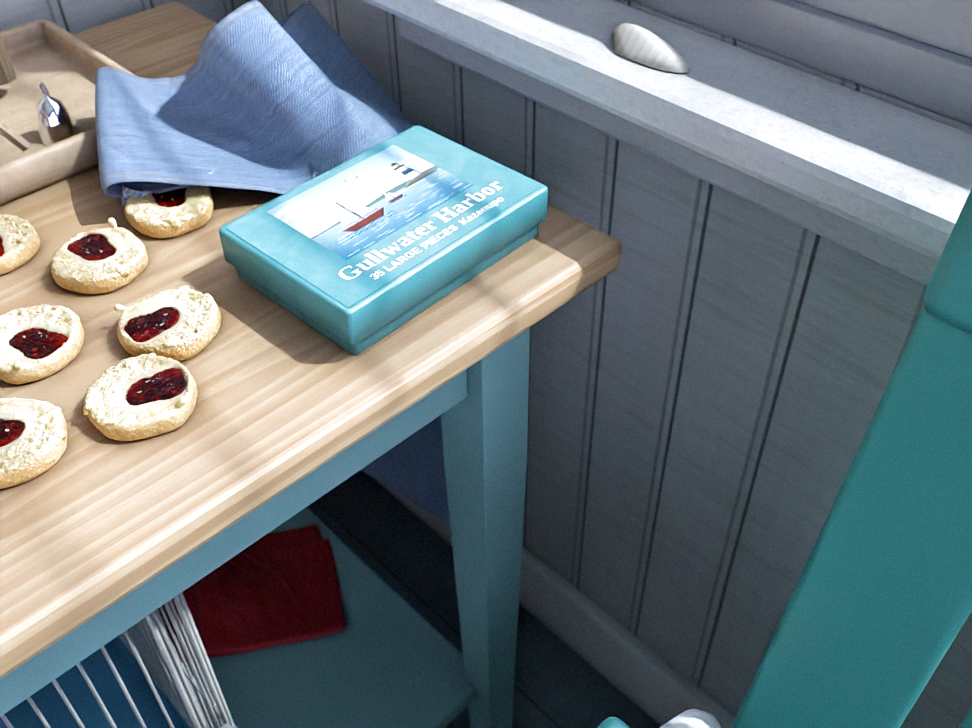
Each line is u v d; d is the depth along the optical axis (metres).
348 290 0.501
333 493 1.294
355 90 0.726
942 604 0.405
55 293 0.557
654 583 0.951
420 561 1.213
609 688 1.085
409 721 0.912
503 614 0.842
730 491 0.795
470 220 0.546
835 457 0.690
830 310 0.630
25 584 0.412
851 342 0.630
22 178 0.622
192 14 0.838
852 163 0.482
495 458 0.690
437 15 0.639
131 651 0.935
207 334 0.517
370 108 0.675
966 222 0.347
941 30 0.501
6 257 0.565
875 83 0.533
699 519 0.845
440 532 1.236
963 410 0.372
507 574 0.806
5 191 0.618
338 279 0.508
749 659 0.895
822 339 0.646
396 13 0.671
